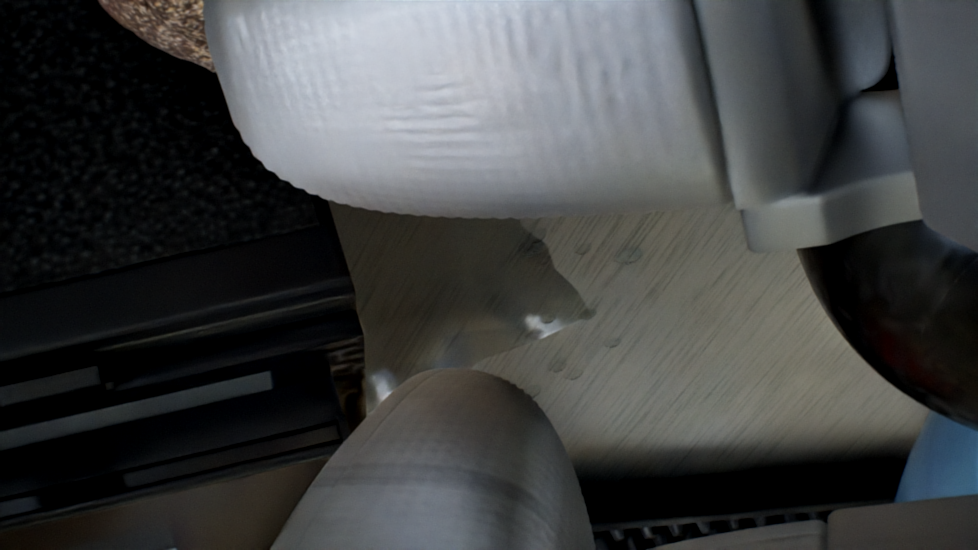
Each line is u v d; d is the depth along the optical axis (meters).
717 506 0.684
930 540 0.149
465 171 0.127
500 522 0.120
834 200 0.125
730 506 0.686
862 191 0.125
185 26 0.290
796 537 0.153
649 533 0.680
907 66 0.113
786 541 0.153
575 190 0.126
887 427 0.698
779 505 0.694
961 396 0.408
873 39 0.132
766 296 0.596
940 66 0.110
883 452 0.715
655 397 0.630
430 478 0.123
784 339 0.622
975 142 0.110
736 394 0.644
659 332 0.596
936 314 0.392
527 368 0.591
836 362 0.645
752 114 0.122
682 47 0.119
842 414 0.679
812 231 0.126
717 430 0.662
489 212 0.129
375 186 0.130
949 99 0.111
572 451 0.645
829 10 0.131
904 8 0.111
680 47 0.119
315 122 0.128
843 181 0.125
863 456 0.713
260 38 0.127
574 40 0.120
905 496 0.559
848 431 0.692
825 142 0.130
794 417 0.670
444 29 0.121
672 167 0.123
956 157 0.113
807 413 0.671
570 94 0.121
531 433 0.129
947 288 0.386
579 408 0.621
